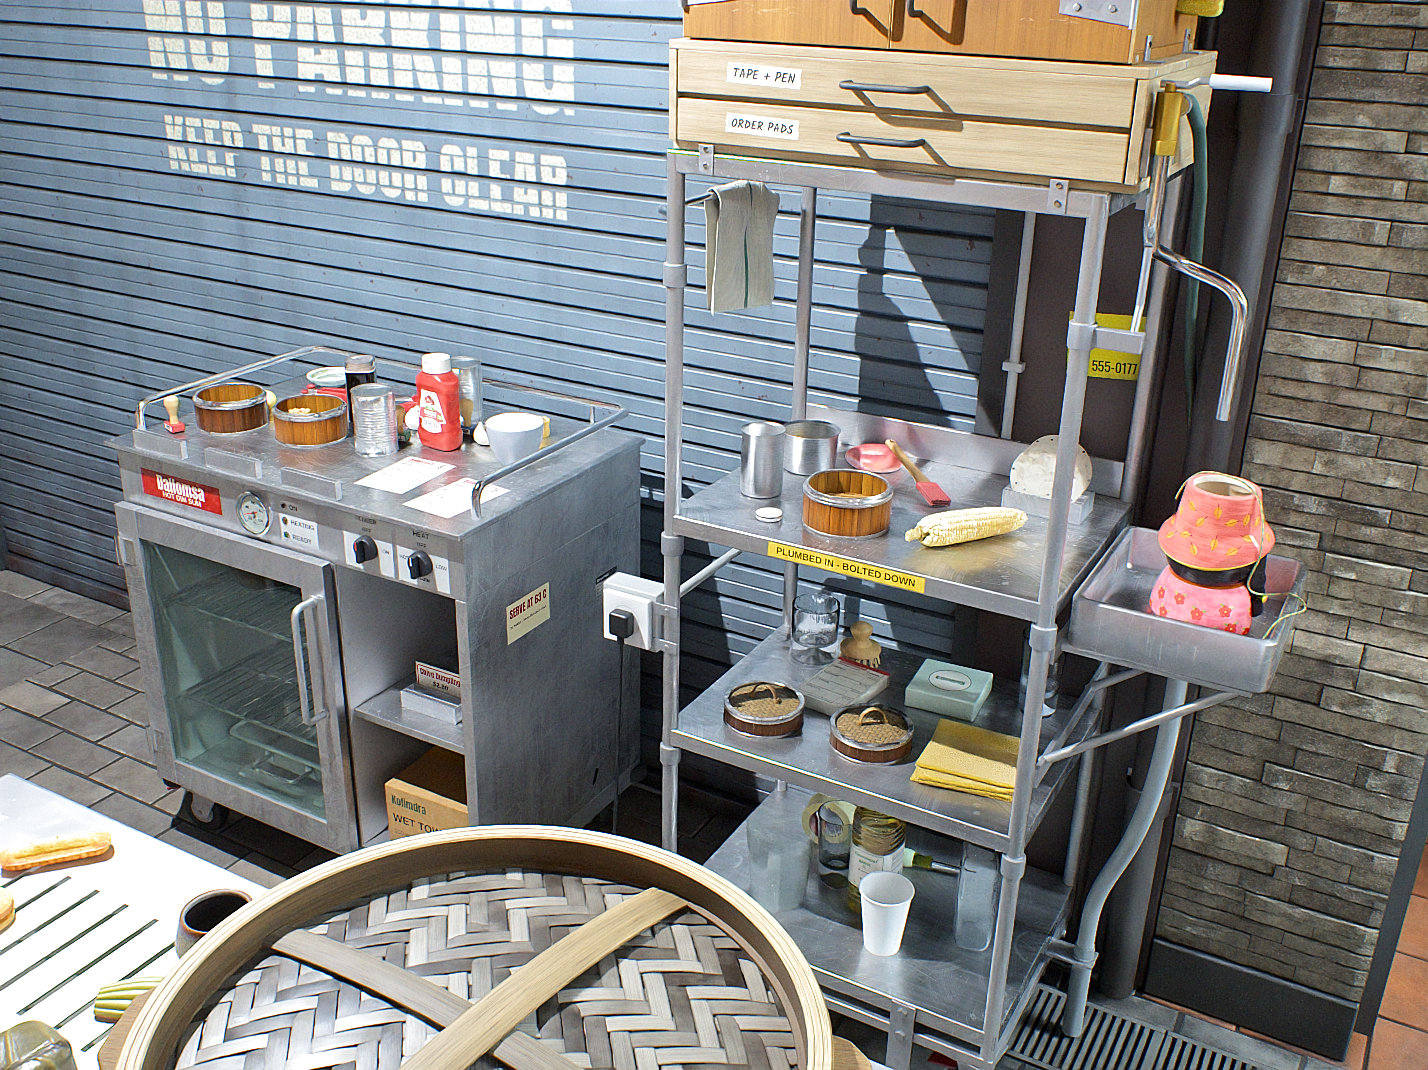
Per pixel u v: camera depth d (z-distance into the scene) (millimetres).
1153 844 2303
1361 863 2197
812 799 2526
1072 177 1606
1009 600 1830
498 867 1084
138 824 2881
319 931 1005
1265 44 1808
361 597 2392
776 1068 893
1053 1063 2314
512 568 2283
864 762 2119
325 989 935
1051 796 2070
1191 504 1825
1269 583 1970
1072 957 2304
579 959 949
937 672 2325
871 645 2404
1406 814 2136
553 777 2544
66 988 1225
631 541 2611
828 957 2250
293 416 2449
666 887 1058
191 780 2700
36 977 1237
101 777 3036
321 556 2324
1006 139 1629
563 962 944
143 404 2512
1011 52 1601
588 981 942
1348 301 1929
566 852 1082
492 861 1086
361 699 2450
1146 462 2123
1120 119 1558
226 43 2918
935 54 1649
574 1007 917
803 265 2282
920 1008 2147
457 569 2175
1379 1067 2318
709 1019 922
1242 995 2377
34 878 1366
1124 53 1540
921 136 1678
